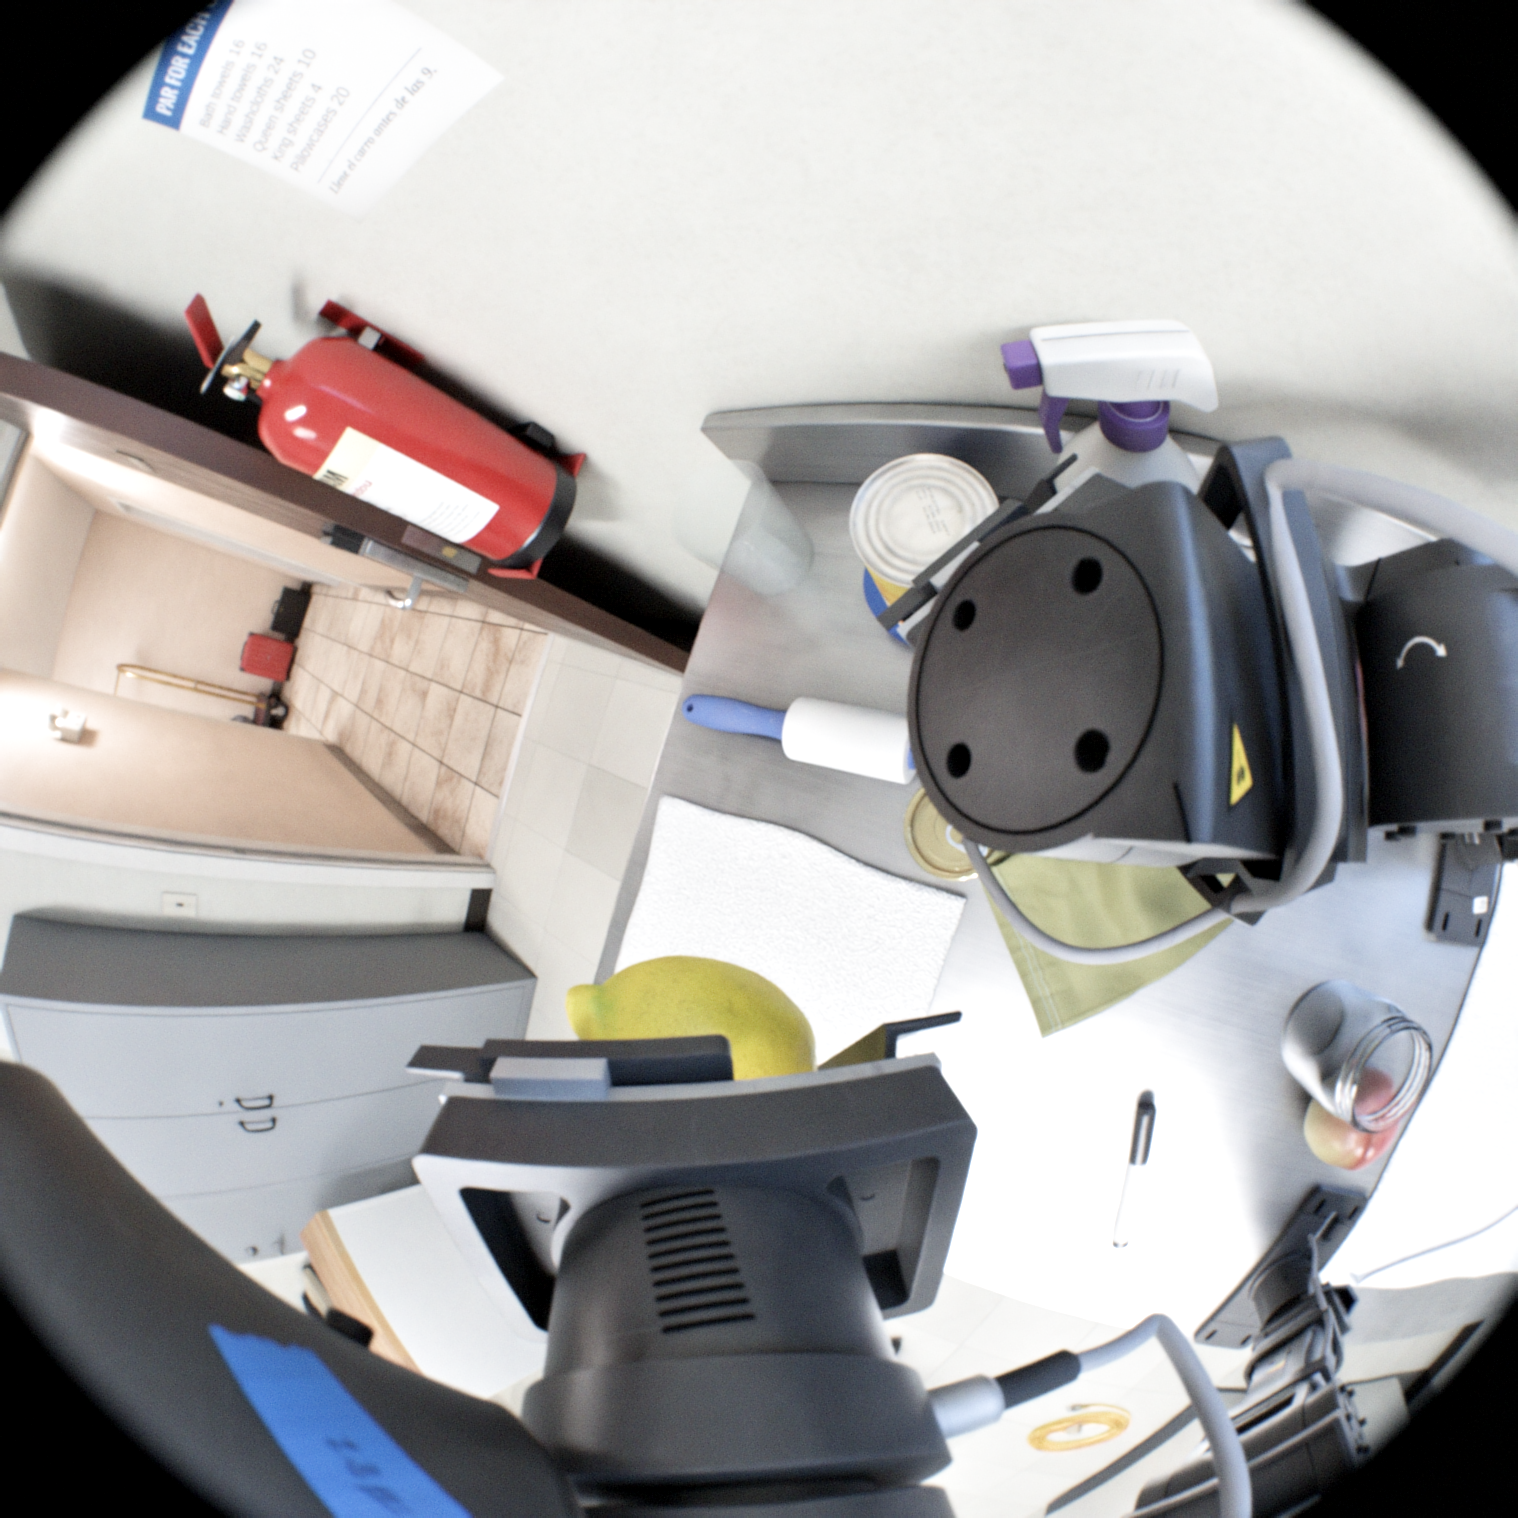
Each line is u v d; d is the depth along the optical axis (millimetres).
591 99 150
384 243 263
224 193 137
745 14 92
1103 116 99
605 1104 90
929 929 415
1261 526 59
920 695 113
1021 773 87
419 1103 1458
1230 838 62
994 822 91
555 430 599
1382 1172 169
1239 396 222
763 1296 54
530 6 75
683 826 539
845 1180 95
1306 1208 199
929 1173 86
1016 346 175
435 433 456
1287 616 59
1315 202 70
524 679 2126
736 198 225
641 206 240
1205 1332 199
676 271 302
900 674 464
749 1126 85
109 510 2058
